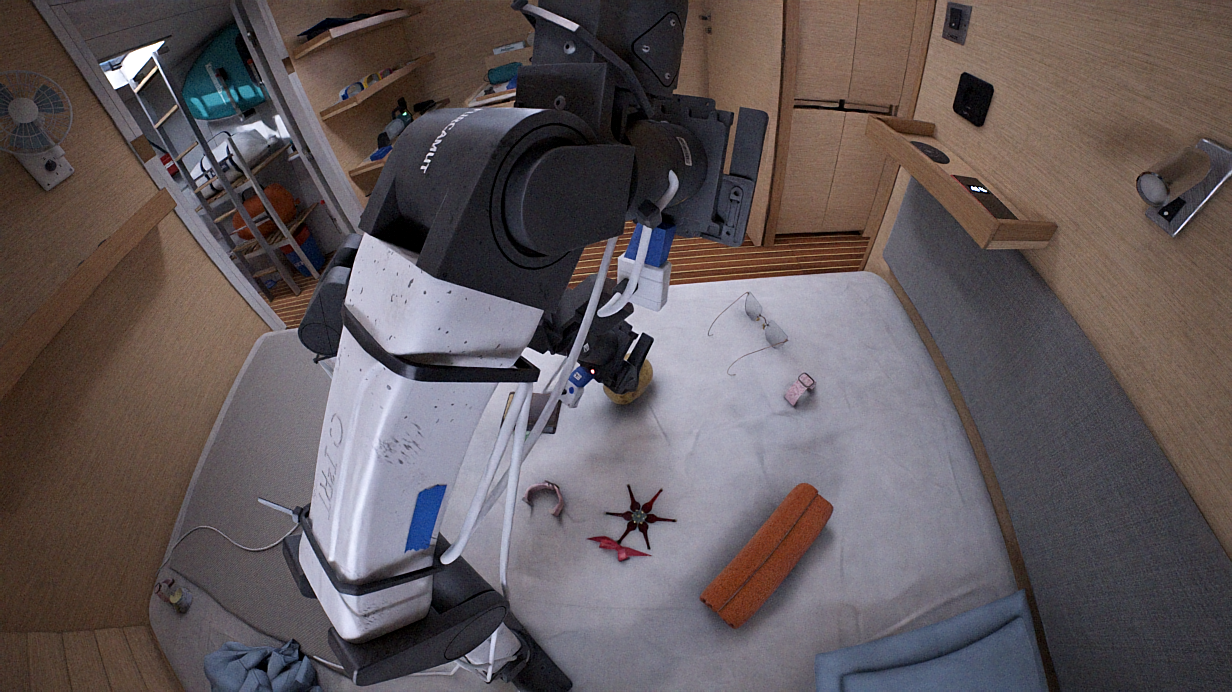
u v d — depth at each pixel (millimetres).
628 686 372
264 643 385
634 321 810
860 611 375
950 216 513
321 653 387
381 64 1724
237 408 789
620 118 145
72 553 261
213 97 1434
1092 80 176
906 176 665
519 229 107
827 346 693
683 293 847
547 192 107
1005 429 394
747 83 1420
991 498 429
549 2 122
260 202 1970
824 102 1325
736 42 1370
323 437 125
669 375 710
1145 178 123
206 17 964
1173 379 133
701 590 454
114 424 450
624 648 412
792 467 554
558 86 135
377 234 122
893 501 472
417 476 128
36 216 263
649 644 411
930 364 616
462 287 104
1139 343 177
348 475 112
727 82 1619
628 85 133
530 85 143
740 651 382
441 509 146
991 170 408
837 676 292
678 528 524
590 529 541
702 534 512
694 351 737
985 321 451
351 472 111
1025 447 344
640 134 162
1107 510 182
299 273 2482
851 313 735
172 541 508
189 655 327
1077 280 270
